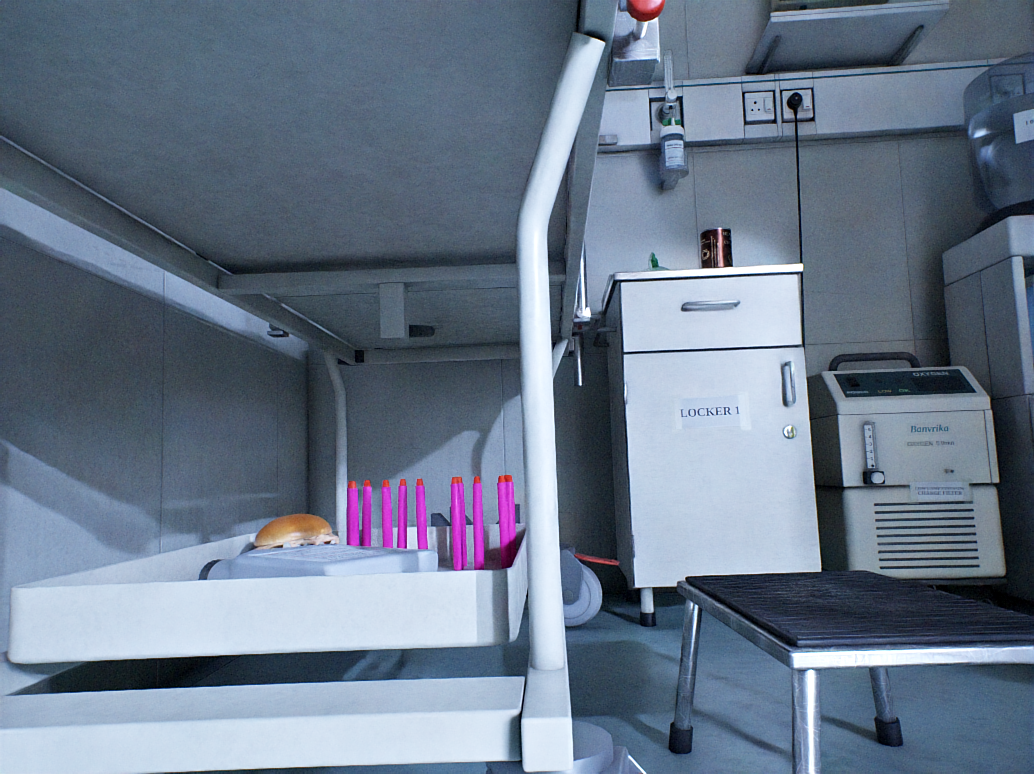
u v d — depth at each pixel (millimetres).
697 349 1806
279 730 484
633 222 2339
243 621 650
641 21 550
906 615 731
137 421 1365
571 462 2272
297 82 693
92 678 1215
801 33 2167
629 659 1484
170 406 1484
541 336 593
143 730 487
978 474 1826
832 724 1095
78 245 1219
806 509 1748
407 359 2159
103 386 1268
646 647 1576
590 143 744
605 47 577
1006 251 1892
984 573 1804
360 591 648
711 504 1757
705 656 1489
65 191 885
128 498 1329
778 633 682
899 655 634
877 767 943
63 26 603
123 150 824
